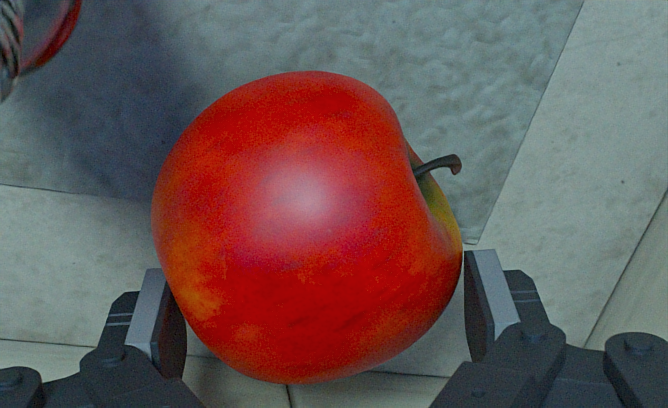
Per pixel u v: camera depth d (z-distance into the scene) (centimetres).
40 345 30.5
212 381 31.3
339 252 22.6
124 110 26.7
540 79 28.5
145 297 24.3
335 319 23.0
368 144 23.0
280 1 25.9
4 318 29.7
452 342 33.4
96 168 27.5
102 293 29.8
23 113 26.3
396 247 22.9
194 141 23.9
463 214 30.5
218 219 22.9
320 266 22.6
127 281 29.8
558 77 28.8
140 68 26.2
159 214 24.0
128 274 29.7
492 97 28.6
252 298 22.9
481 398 18.9
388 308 23.3
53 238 28.5
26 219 28.1
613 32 28.3
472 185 30.0
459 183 29.9
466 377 19.5
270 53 26.6
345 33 26.7
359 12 26.5
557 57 28.3
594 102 29.4
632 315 32.7
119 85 26.3
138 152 27.5
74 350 30.7
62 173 27.4
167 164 24.5
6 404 20.5
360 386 32.9
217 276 23.0
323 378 24.8
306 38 26.6
